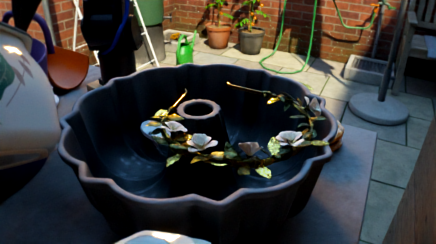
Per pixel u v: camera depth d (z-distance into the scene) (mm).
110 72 521
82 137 322
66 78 602
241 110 433
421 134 2108
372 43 3053
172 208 209
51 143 193
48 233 296
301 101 366
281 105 400
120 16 460
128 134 407
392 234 628
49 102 193
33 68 191
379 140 2040
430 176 465
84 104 339
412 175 600
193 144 248
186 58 2983
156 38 3065
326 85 2766
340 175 382
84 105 339
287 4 3260
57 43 2522
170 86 426
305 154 346
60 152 251
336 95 2600
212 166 317
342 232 307
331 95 2598
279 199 233
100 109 364
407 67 2995
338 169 392
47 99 192
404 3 1968
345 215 326
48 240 289
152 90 421
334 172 387
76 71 600
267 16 3413
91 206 331
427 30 2771
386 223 1436
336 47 3233
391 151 1935
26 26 216
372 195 1601
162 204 206
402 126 2196
